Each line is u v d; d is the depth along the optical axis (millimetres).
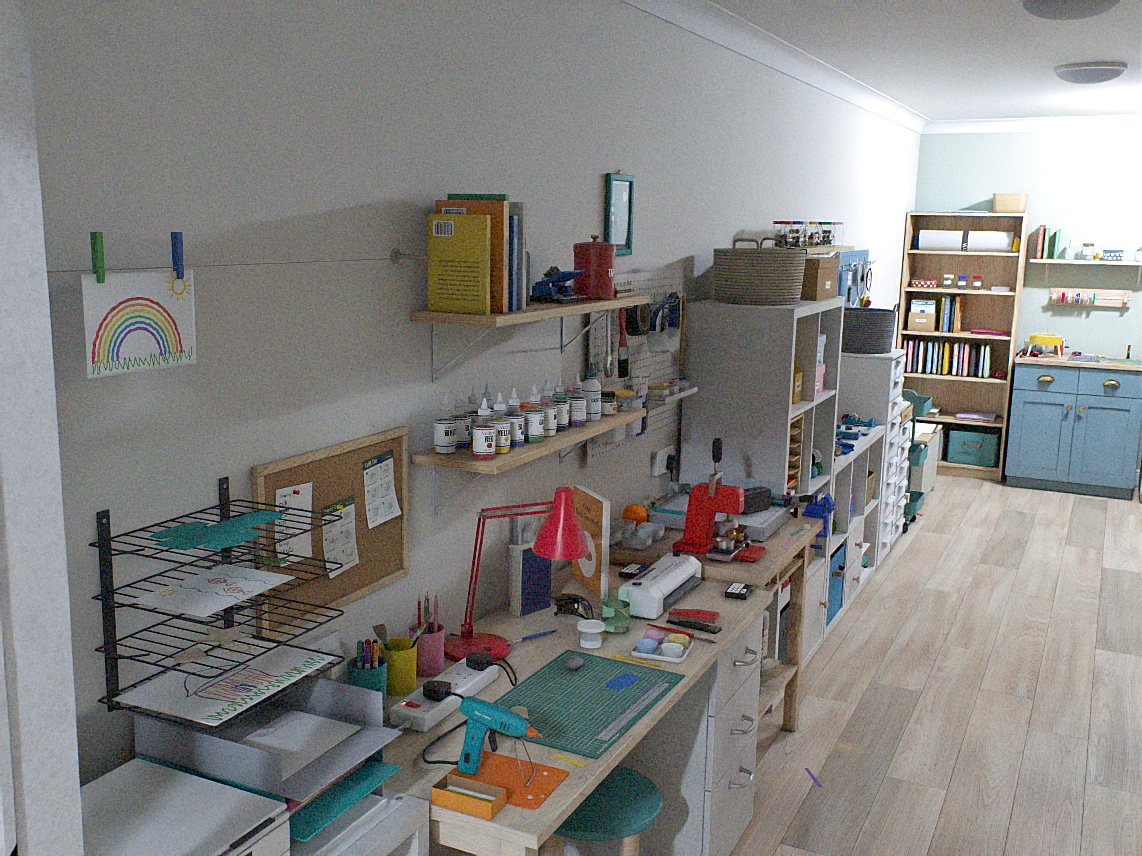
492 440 2448
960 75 5444
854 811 3390
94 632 1758
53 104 1600
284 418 2108
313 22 2074
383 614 2471
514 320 2420
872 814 3376
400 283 2403
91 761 1780
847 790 3513
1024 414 7478
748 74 4375
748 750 3103
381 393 2380
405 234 2402
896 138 7174
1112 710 4144
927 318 7833
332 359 2219
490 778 2036
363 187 2255
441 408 2501
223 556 1957
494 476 2861
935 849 3199
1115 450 7274
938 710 4102
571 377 3213
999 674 4443
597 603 2971
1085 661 4600
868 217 6659
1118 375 7189
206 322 1904
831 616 4874
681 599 3016
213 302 1914
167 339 1731
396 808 1900
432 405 2564
